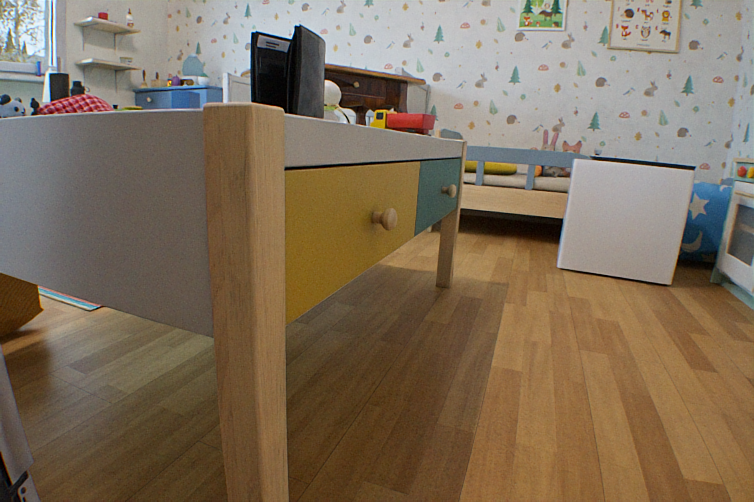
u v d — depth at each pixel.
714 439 0.659
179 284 0.390
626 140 2.513
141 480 0.538
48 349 0.849
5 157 0.458
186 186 0.359
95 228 0.418
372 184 0.592
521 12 2.545
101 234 0.416
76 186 0.416
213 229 0.351
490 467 0.607
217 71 3.463
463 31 2.711
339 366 0.872
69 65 2.788
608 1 2.358
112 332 0.953
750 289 1.289
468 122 2.840
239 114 0.316
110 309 1.079
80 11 2.769
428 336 1.032
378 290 1.339
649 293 1.442
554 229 2.593
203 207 0.357
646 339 1.063
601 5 2.378
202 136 0.341
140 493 0.516
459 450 0.642
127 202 0.391
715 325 1.167
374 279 1.446
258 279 0.353
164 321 0.410
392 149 0.652
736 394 0.797
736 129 2.200
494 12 2.613
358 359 0.904
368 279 1.443
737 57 2.160
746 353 0.985
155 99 3.235
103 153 0.389
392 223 0.599
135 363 0.830
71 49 2.775
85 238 0.428
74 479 0.521
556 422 0.717
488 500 0.545
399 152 0.688
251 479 0.410
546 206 2.053
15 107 0.590
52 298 1.112
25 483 0.436
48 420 0.630
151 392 0.739
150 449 0.598
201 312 0.387
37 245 0.468
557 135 2.556
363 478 0.577
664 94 2.370
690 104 2.328
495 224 2.652
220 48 3.402
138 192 0.383
